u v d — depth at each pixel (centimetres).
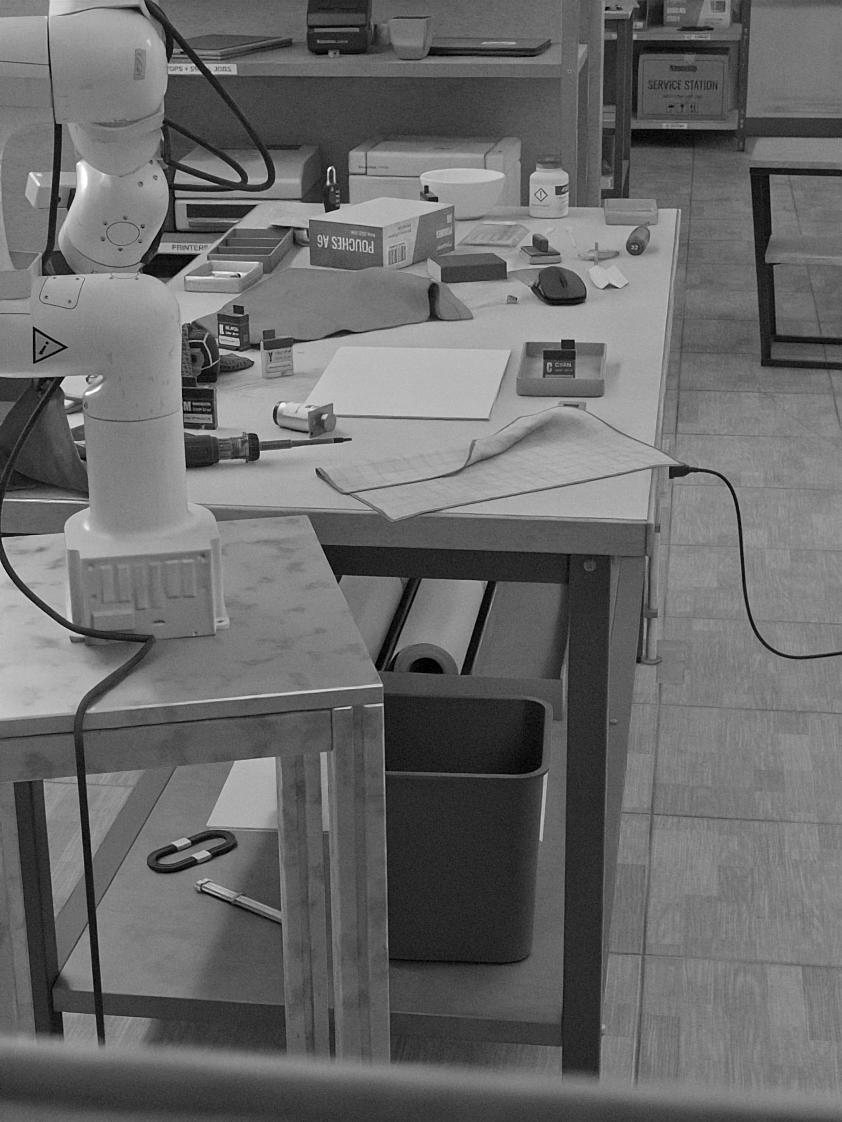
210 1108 17.6
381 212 296.0
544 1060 242.3
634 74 939.0
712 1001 254.0
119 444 159.2
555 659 301.1
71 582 160.5
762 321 541.4
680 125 898.3
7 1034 156.0
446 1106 17.3
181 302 273.0
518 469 201.0
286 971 202.9
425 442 210.5
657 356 243.1
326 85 483.1
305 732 152.6
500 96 478.3
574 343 226.7
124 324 156.0
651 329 256.0
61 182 180.6
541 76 431.5
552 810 256.3
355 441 211.1
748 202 780.1
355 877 157.5
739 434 487.2
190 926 230.2
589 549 187.9
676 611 379.0
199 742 151.2
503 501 192.0
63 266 179.6
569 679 197.1
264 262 288.9
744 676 350.0
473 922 219.9
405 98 481.6
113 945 226.5
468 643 296.3
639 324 258.6
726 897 278.5
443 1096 17.2
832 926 270.9
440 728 232.8
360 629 290.6
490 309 267.3
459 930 220.5
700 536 418.3
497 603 317.8
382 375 234.5
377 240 287.0
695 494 444.3
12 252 160.1
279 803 197.8
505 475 199.2
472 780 213.1
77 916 232.7
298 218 308.5
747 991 256.1
